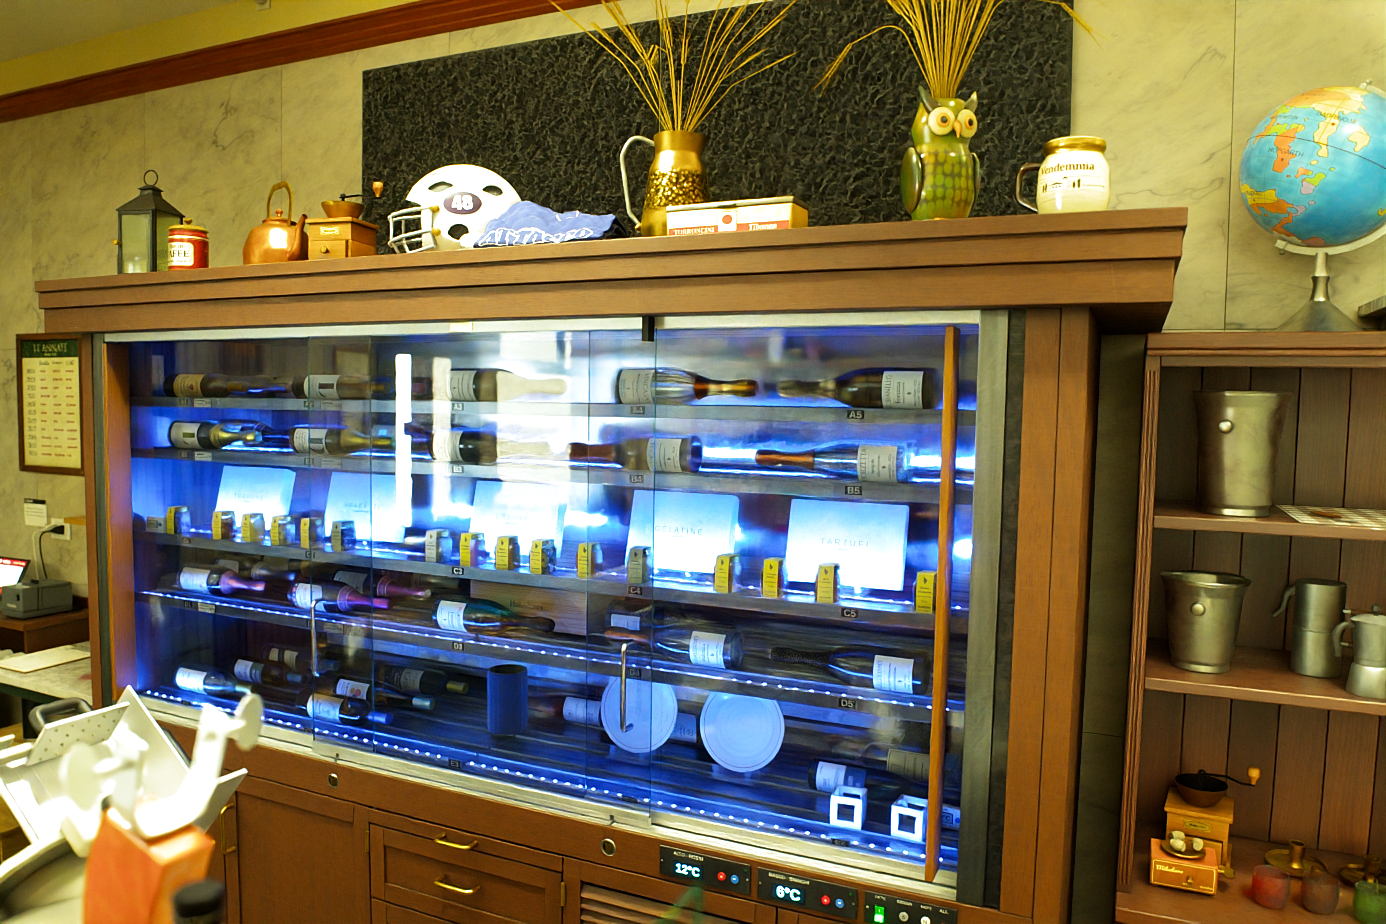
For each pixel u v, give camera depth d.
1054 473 1.636
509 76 2.782
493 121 2.807
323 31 3.043
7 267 3.872
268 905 2.506
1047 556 1.647
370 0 3.007
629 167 2.636
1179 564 2.128
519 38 2.787
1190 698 2.132
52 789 1.562
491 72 2.799
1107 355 2.184
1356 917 1.757
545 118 2.736
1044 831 1.673
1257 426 1.771
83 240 3.655
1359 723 1.996
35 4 3.370
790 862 1.887
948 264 1.628
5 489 3.956
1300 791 2.049
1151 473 1.799
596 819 2.069
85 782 0.681
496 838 2.197
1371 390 1.957
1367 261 1.961
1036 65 2.180
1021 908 1.696
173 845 0.744
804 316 1.814
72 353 3.701
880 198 2.354
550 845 2.110
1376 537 1.660
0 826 3.466
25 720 3.658
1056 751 1.658
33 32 3.570
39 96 3.678
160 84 3.403
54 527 3.755
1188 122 2.086
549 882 2.117
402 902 2.300
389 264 2.118
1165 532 2.136
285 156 3.192
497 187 2.215
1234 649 2.049
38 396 3.808
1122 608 2.200
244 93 3.256
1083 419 1.611
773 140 2.457
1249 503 1.793
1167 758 2.158
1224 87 2.053
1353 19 1.944
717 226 1.827
